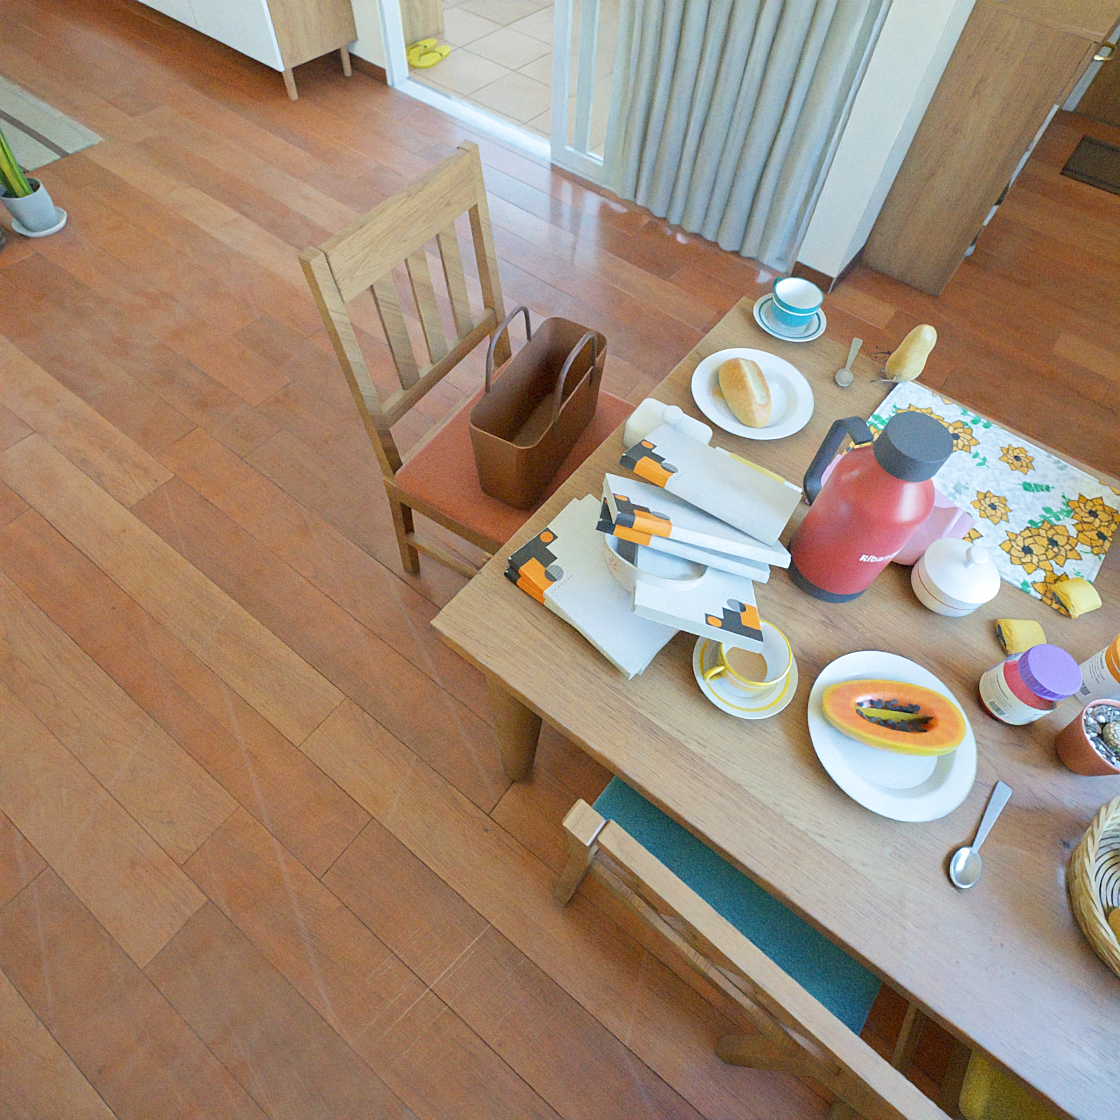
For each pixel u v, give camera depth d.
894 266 2.519
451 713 1.536
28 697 1.494
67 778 1.408
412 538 1.553
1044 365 2.329
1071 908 0.712
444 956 1.282
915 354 1.049
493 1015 1.237
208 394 2.010
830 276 2.413
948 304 2.481
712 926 0.561
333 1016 1.220
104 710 1.489
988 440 1.072
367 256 1.081
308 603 1.662
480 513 1.294
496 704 1.095
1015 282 2.582
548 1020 1.238
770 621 0.875
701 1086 1.200
